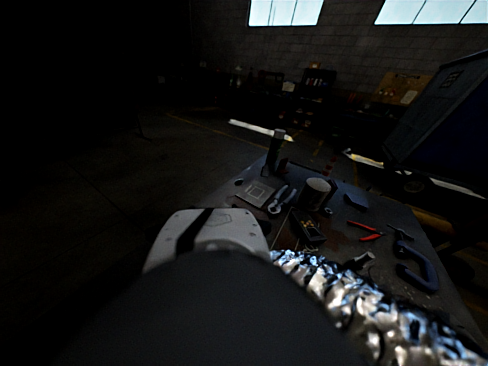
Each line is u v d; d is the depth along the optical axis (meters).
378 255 0.452
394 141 2.628
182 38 6.394
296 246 0.440
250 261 0.054
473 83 1.537
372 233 0.523
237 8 4.844
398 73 3.706
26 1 1.478
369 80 4.045
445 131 1.819
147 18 6.847
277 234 0.468
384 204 0.679
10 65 1.536
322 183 0.514
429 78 3.496
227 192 0.607
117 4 6.565
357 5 3.556
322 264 0.127
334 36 3.997
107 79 2.179
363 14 3.572
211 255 0.060
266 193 0.625
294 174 0.804
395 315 0.086
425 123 2.017
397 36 3.467
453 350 0.075
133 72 8.064
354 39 3.835
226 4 4.953
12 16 1.450
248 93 5.364
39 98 1.771
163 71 7.893
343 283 0.106
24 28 1.517
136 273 0.333
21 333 0.243
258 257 0.064
